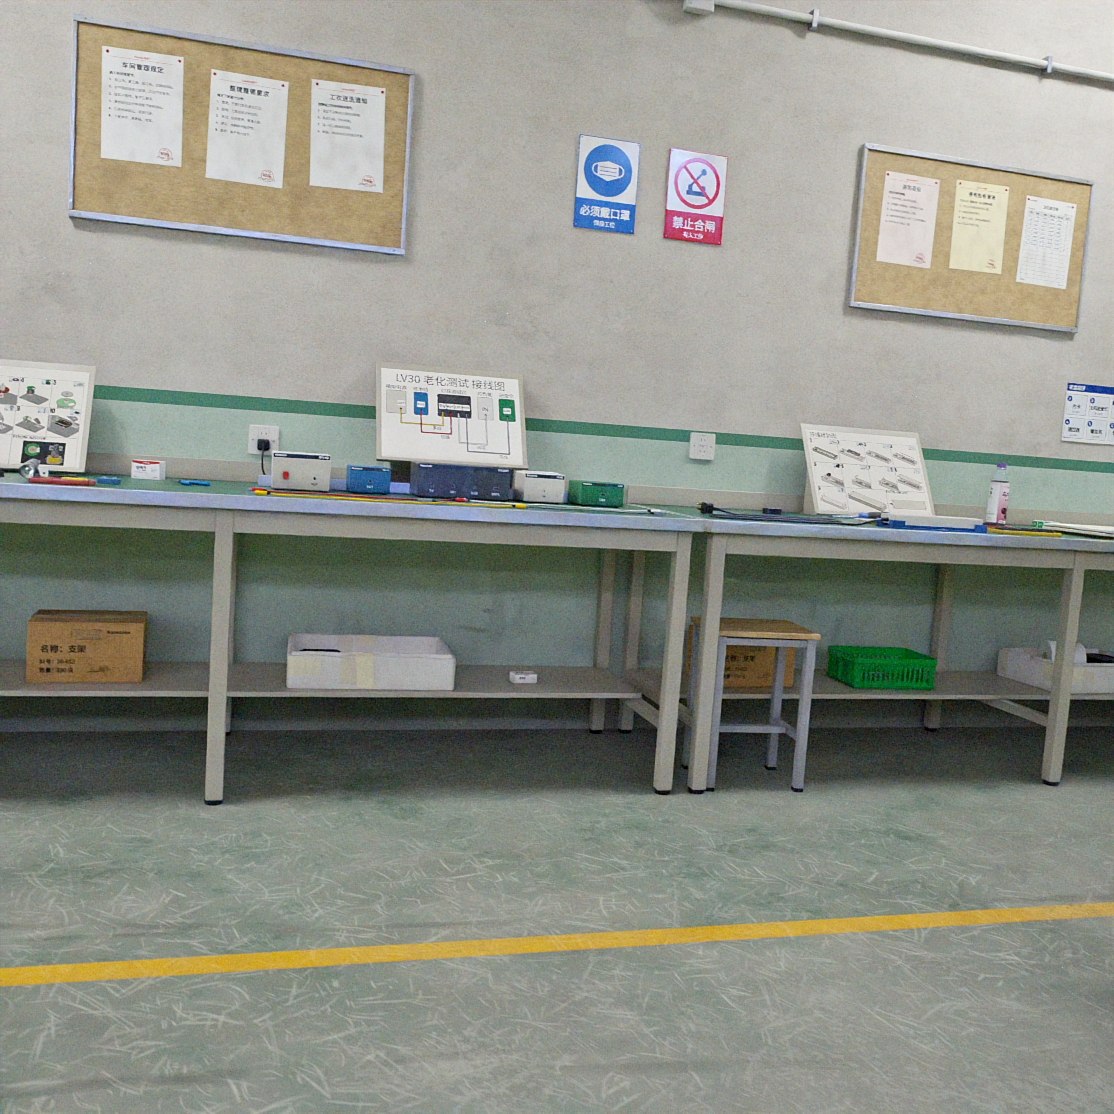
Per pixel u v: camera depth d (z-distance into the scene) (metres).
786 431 3.587
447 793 2.766
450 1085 1.509
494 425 3.215
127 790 2.624
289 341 3.132
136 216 2.976
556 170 3.286
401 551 3.286
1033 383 3.824
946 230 3.652
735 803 2.845
